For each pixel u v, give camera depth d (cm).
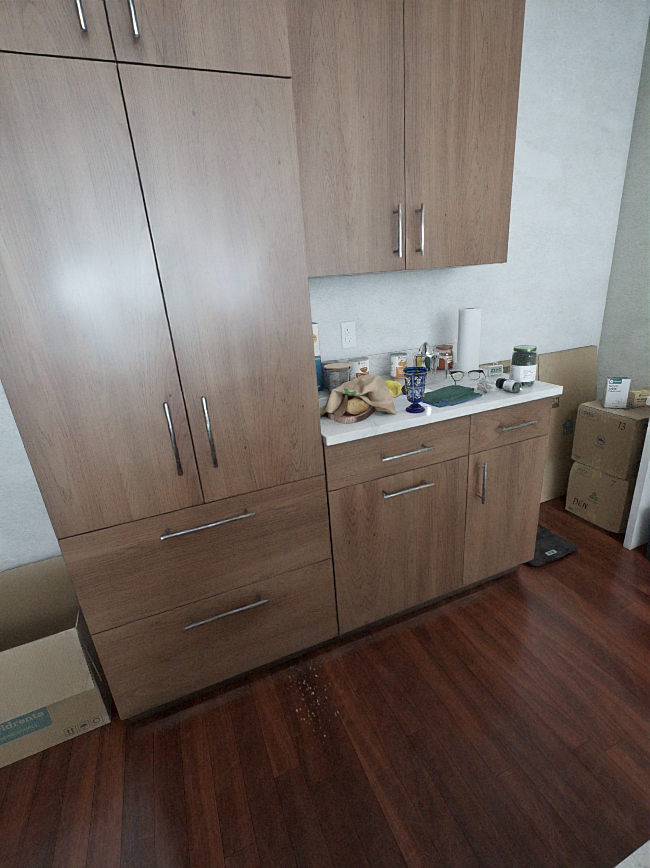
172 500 116.3
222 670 140.6
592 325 245.5
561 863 100.3
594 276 234.6
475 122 146.9
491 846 104.2
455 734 130.0
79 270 92.6
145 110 88.6
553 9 179.6
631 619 166.1
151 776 125.1
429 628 169.4
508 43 143.0
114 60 84.4
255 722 138.2
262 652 144.8
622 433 202.0
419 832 107.9
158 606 124.4
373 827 109.6
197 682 138.1
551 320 232.1
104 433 104.5
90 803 119.6
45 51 80.2
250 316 109.5
